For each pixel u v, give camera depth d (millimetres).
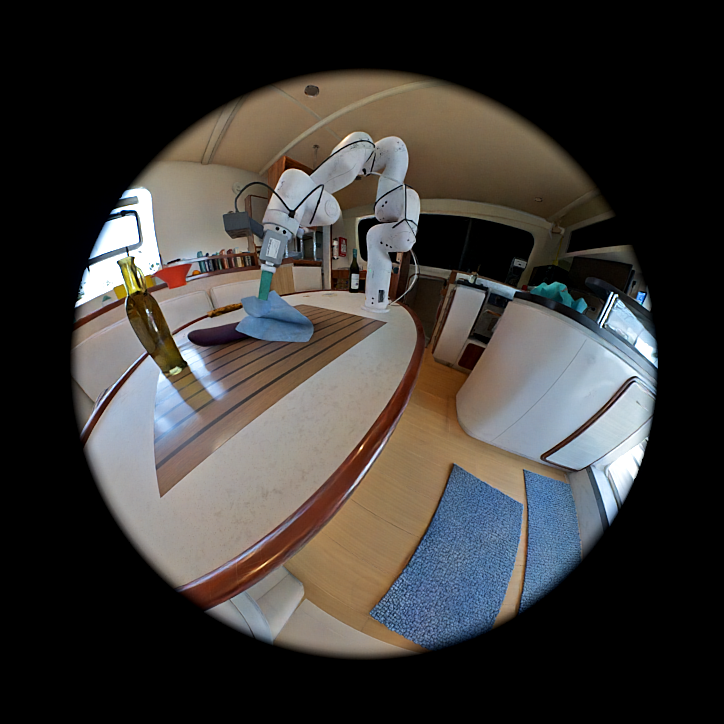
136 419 69
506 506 389
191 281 581
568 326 259
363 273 1773
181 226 408
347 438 120
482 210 878
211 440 93
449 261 1515
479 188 659
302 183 157
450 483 552
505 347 529
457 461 652
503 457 626
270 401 144
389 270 439
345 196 1221
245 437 106
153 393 110
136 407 80
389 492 541
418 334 322
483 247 1166
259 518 58
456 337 1255
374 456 99
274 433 115
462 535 343
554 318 299
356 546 350
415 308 2954
